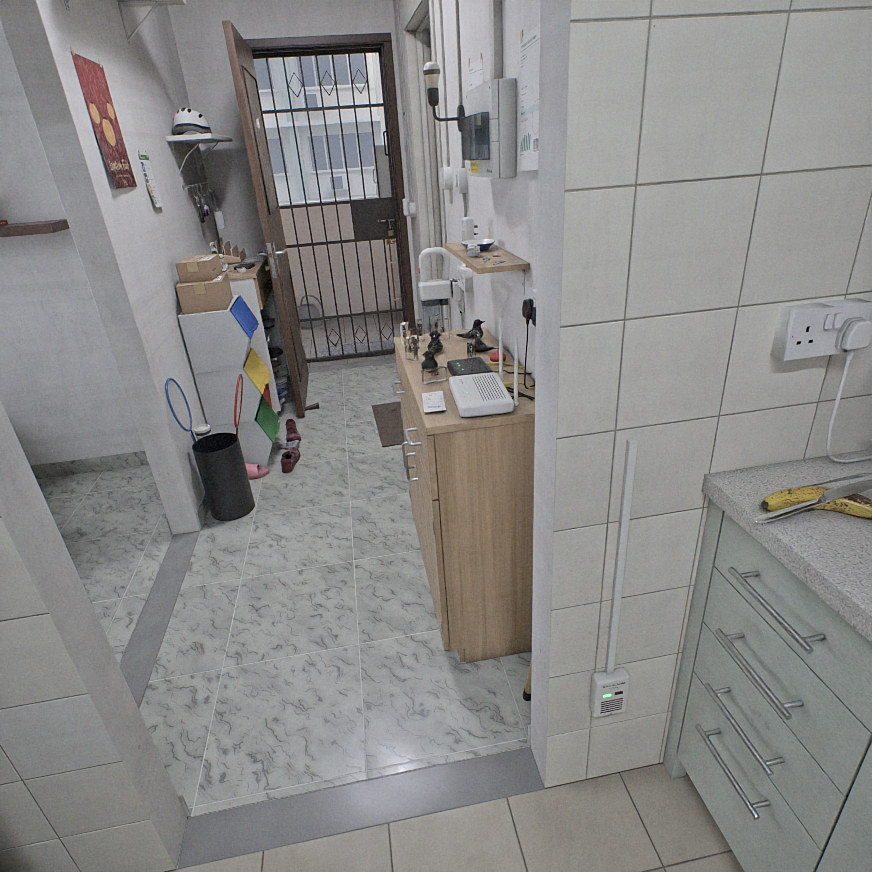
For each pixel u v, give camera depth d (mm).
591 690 1291
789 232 900
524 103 1431
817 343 959
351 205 4018
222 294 2637
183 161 2999
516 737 1571
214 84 3454
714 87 788
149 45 2792
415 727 1618
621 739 1407
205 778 1524
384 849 1340
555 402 972
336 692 1741
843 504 934
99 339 2843
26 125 2420
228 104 3510
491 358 1784
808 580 852
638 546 1136
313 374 4307
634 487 1070
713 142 820
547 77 818
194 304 2629
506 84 1472
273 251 3136
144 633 2015
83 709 1076
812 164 858
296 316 3956
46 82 1779
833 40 787
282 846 1362
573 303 890
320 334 5265
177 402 2425
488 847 1330
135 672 1861
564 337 912
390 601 2078
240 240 3855
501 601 1713
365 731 1617
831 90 816
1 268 2636
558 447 1002
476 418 1440
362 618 2011
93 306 2773
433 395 1580
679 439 1039
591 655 1253
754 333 969
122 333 2140
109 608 2142
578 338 917
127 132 2316
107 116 2120
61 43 1821
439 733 1597
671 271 895
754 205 871
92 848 1250
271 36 3400
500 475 1515
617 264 875
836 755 871
